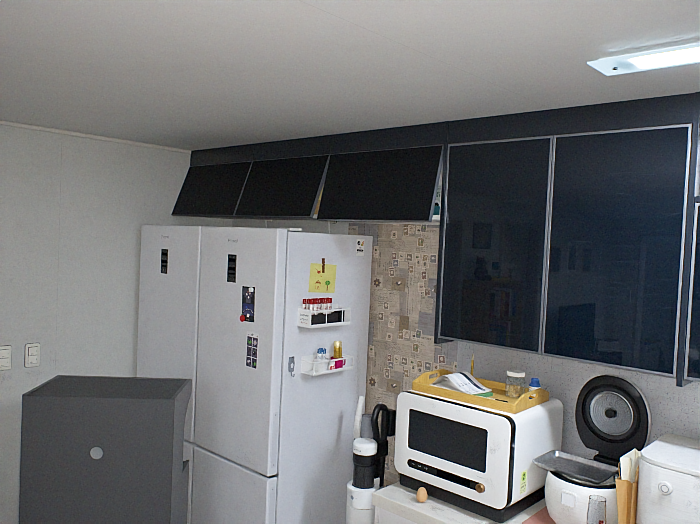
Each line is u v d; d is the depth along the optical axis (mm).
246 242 2926
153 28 1571
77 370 3421
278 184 3213
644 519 1965
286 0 1346
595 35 1477
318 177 3027
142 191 3646
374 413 2730
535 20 1398
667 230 1999
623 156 2093
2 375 3140
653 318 2026
